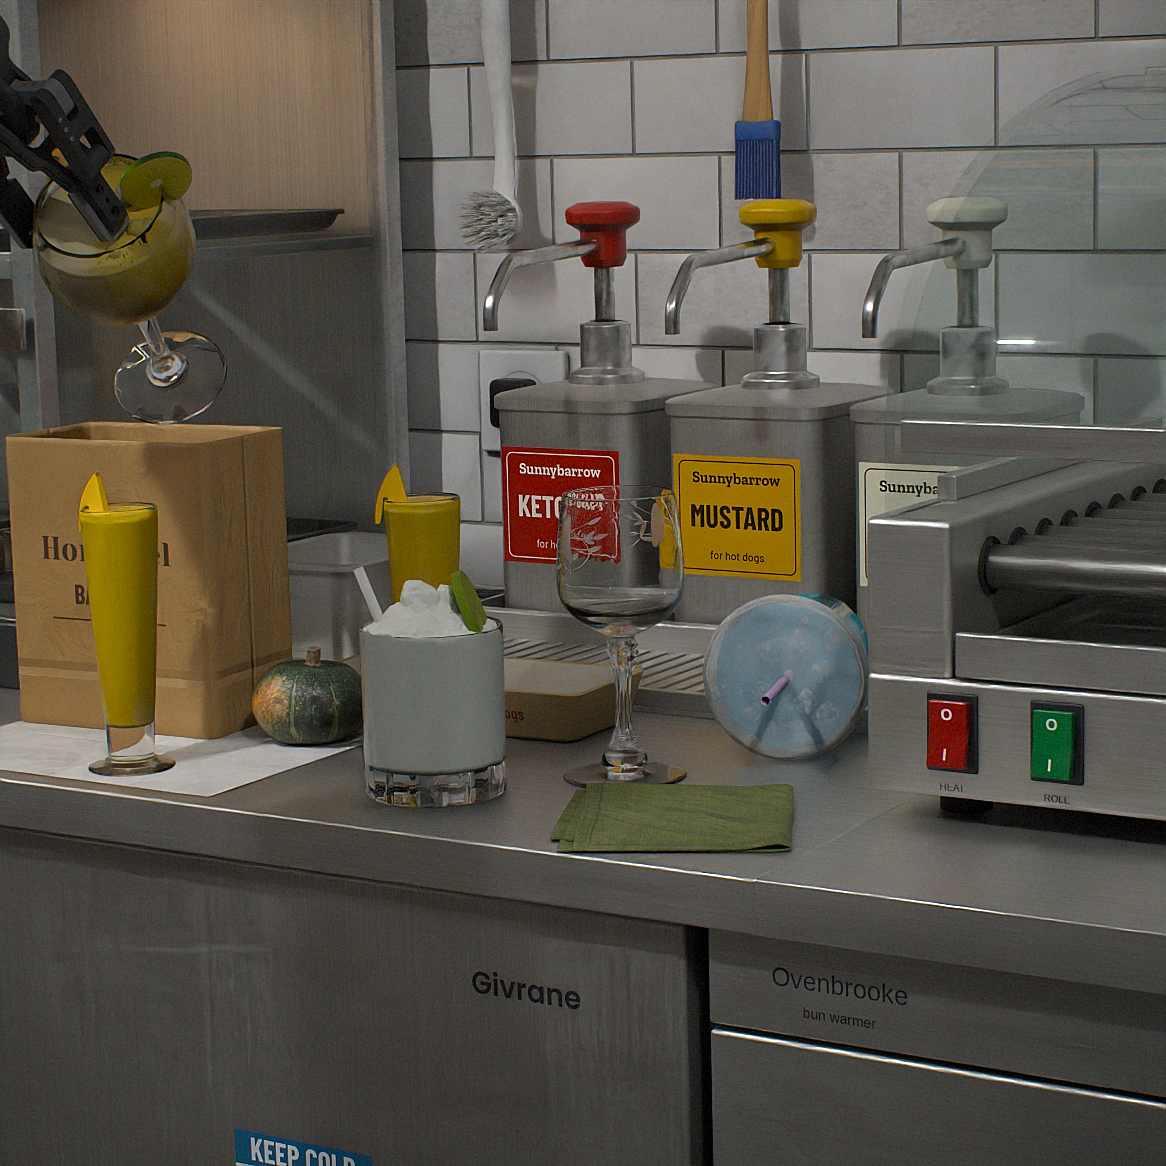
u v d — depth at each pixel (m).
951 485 1.565
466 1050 1.551
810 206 1.956
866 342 2.121
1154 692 1.438
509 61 2.207
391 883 1.563
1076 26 1.997
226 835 1.601
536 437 2.025
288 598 1.842
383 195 2.251
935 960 1.371
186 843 1.618
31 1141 1.742
